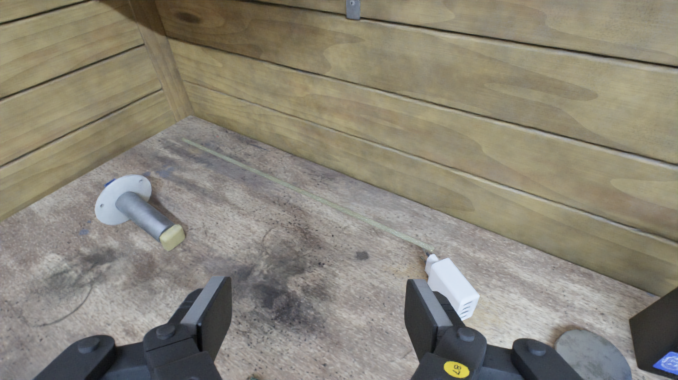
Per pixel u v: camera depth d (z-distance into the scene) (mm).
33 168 631
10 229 585
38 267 525
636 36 331
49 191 665
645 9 317
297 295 470
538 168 458
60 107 633
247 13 581
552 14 356
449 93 466
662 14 313
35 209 618
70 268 520
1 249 554
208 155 711
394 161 590
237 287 483
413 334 141
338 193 611
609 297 447
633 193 411
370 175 642
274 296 470
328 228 554
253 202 605
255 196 616
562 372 95
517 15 374
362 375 393
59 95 626
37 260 534
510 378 102
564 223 483
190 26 681
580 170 430
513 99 425
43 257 538
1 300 486
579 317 430
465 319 435
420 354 130
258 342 426
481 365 102
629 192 413
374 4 453
